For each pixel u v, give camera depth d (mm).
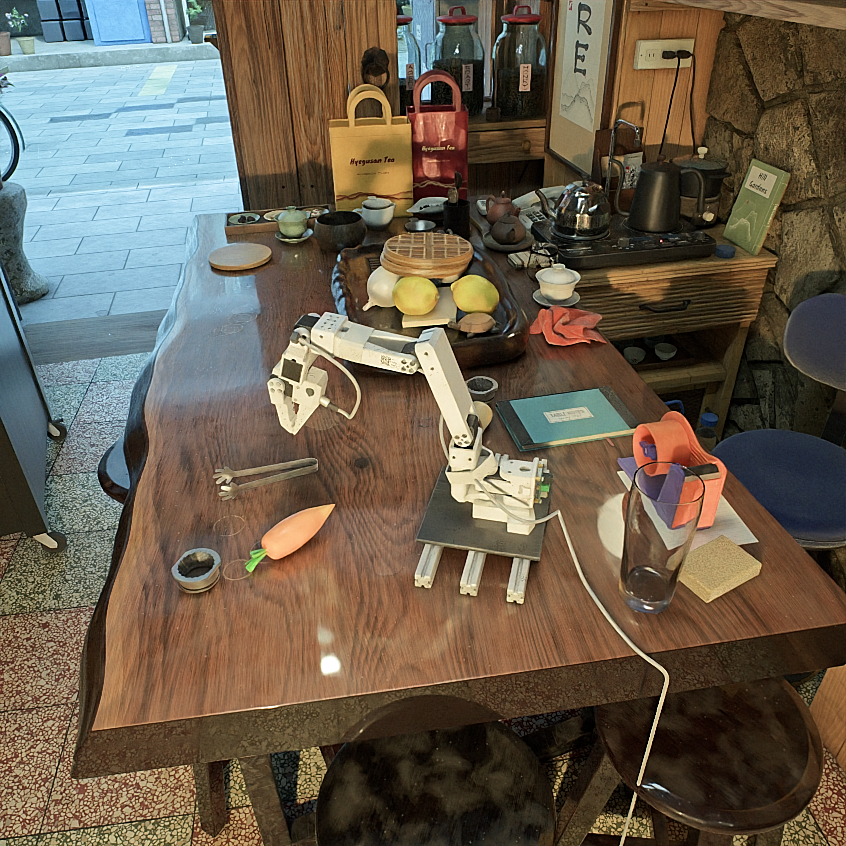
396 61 2562
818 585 889
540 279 1558
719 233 2030
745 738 974
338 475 1092
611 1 1966
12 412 1948
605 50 2041
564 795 1449
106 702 773
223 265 1757
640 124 2108
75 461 2415
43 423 2335
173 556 955
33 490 1938
